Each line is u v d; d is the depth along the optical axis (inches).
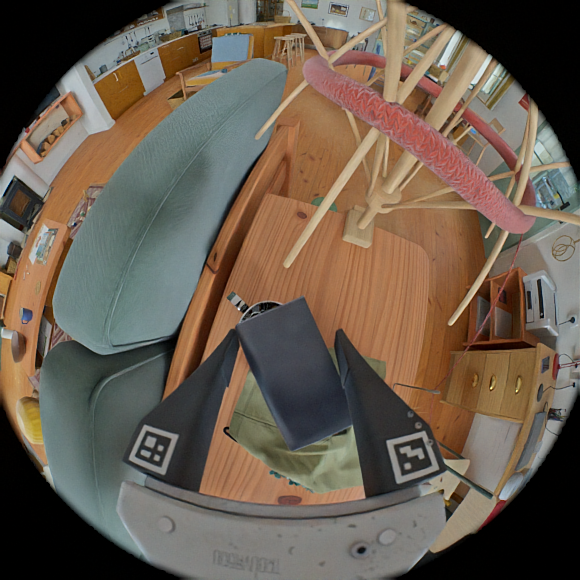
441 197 58.65
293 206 14.93
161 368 11.26
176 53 63.63
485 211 3.05
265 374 4.37
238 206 14.65
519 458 10.22
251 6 60.04
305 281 13.48
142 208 5.46
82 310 4.29
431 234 53.25
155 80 69.03
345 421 4.08
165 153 5.91
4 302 31.23
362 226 13.49
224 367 4.00
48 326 28.54
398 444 2.05
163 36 45.14
